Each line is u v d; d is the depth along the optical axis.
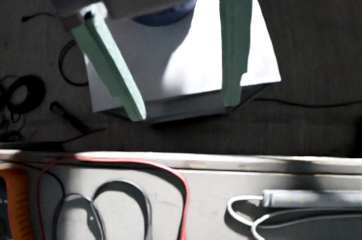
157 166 0.249
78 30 0.104
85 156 0.292
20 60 1.350
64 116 1.175
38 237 0.339
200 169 0.232
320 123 0.681
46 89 1.272
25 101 1.348
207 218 0.230
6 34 1.399
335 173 0.162
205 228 0.231
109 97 0.459
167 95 0.407
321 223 0.169
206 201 0.230
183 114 0.833
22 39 1.335
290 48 0.707
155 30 0.403
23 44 1.333
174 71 0.397
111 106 0.459
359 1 0.516
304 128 0.718
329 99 0.651
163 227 0.253
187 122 0.955
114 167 0.277
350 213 0.153
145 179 0.259
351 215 0.150
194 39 0.372
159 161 0.251
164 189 0.250
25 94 1.345
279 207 0.193
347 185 0.154
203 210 0.232
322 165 0.169
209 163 0.227
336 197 0.154
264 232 0.201
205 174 0.229
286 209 0.186
